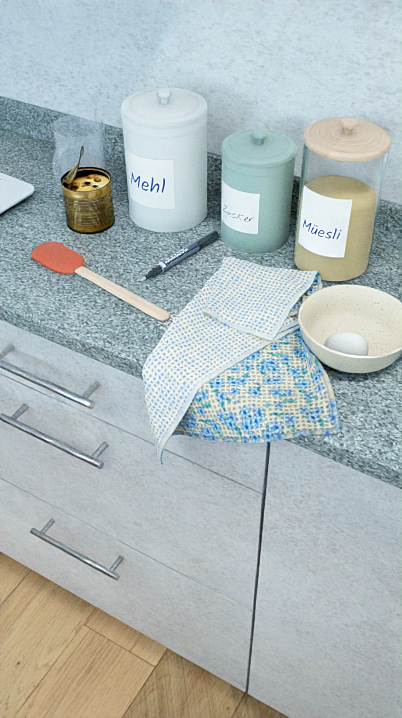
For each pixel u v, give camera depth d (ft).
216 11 3.482
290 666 4.161
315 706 4.300
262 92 3.611
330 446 2.732
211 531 3.729
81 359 3.417
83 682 5.086
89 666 5.169
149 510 3.930
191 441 3.350
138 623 4.925
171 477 3.620
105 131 4.210
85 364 3.424
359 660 3.732
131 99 3.543
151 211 3.684
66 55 4.097
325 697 4.167
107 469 3.902
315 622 3.733
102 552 4.551
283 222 3.557
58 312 3.280
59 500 4.429
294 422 2.777
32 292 3.389
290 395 2.883
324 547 3.305
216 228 3.778
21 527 4.985
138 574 4.472
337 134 3.101
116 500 4.055
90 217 3.678
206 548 3.857
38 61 4.227
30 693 5.031
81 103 4.248
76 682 5.086
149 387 3.013
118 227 3.789
